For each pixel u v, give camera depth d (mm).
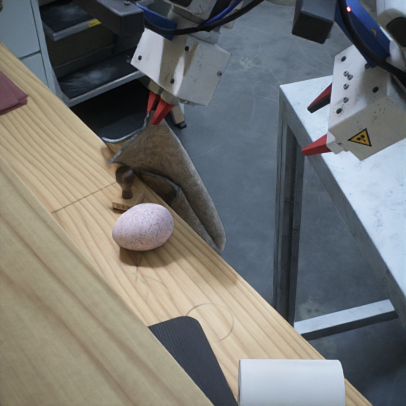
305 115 1334
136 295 979
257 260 2203
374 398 1878
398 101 739
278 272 1688
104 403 313
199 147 2560
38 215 390
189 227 1060
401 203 1175
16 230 383
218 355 911
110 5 892
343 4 690
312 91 1381
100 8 906
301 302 2092
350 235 2258
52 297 352
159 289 984
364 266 2173
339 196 1223
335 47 2944
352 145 781
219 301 967
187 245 1036
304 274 2161
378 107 742
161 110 1021
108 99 2764
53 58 2743
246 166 2486
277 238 1640
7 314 347
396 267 1087
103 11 901
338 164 1242
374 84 757
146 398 314
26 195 401
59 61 2765
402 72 732
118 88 2808
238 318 948
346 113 764
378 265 1126
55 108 1259
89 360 328
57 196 1112
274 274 1726
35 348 333
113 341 334
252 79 2818
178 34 952
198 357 906
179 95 972
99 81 2459
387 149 1264
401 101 744
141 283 992
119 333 337
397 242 1120
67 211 1090
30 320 344
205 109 2703
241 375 800
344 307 2075
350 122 760
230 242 2256
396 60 748
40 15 2324
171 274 1001
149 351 330
